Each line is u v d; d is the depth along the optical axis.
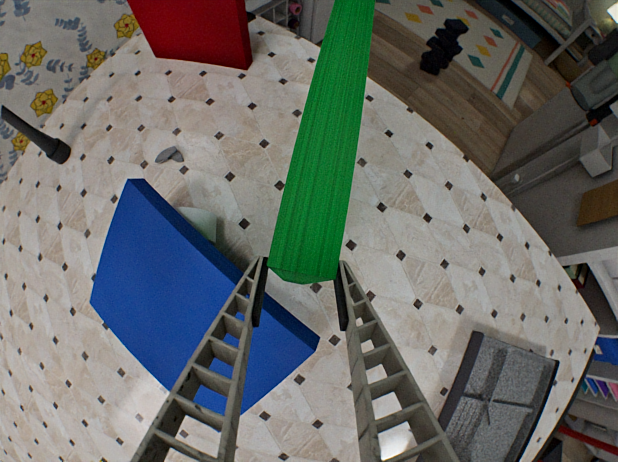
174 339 0.274
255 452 0.313
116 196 0.364
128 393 0.313
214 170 0.381
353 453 0.321
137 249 0.262
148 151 0.380
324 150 0.107
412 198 0.393
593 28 1.078
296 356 0.238
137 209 0.252
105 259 0.281
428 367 0.351
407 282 0.371
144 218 0.251
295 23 1.070
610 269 0.378
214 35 0.342
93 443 0.287
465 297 0.372
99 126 0.383
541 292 0.384
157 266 0.258
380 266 0.372
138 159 0.376
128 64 0.411
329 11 1.047
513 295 0.379
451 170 0.408
